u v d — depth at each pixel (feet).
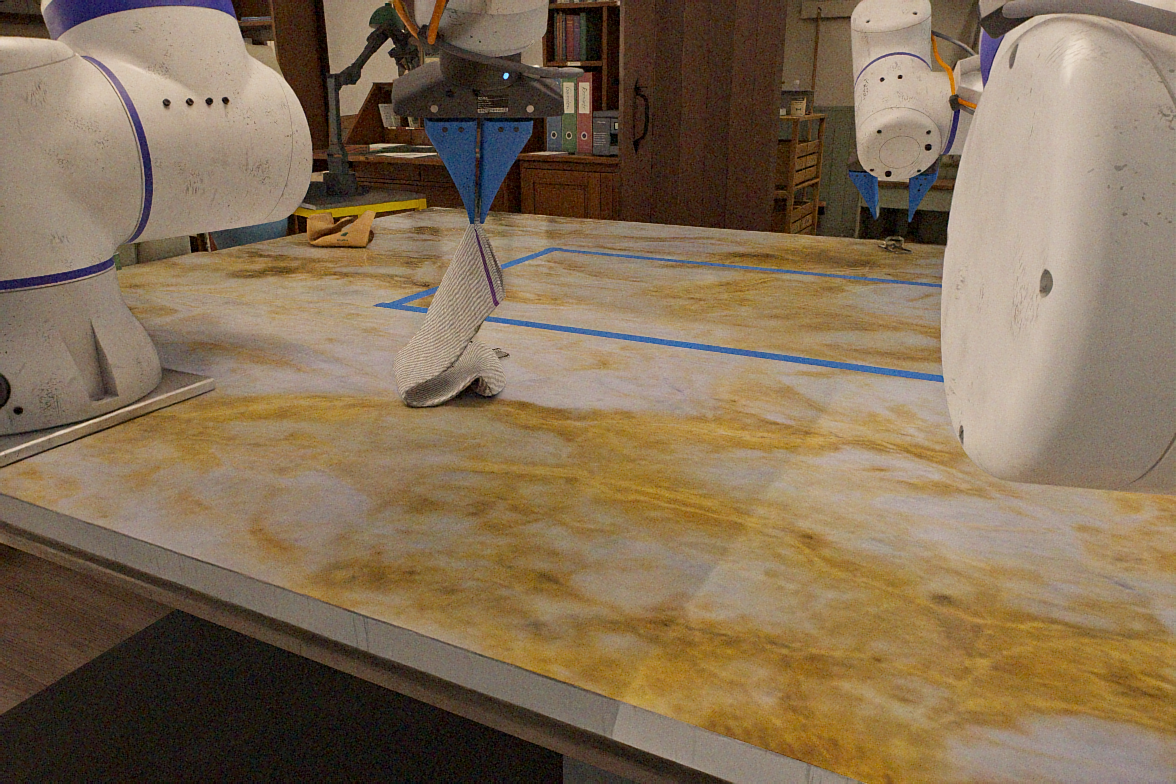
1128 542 1.725
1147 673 1.343
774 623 1.467
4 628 5.870
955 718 1.248
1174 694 1.297
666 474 2.024
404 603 1.524
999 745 1.198
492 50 1.931
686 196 10.880
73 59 2.205
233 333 3.160
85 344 2.273
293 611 1.581
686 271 4.191
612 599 1.536
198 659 4.373
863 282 3.961
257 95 2.598
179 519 1.817
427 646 1.443
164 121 2.348
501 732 3.882
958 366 1.093
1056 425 0.826
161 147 2.339
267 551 1.693
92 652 5.623
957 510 1.854
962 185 1.133
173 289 3.830
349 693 4.129
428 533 1.760
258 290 3.811
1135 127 0.748
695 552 1.689
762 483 1.979
